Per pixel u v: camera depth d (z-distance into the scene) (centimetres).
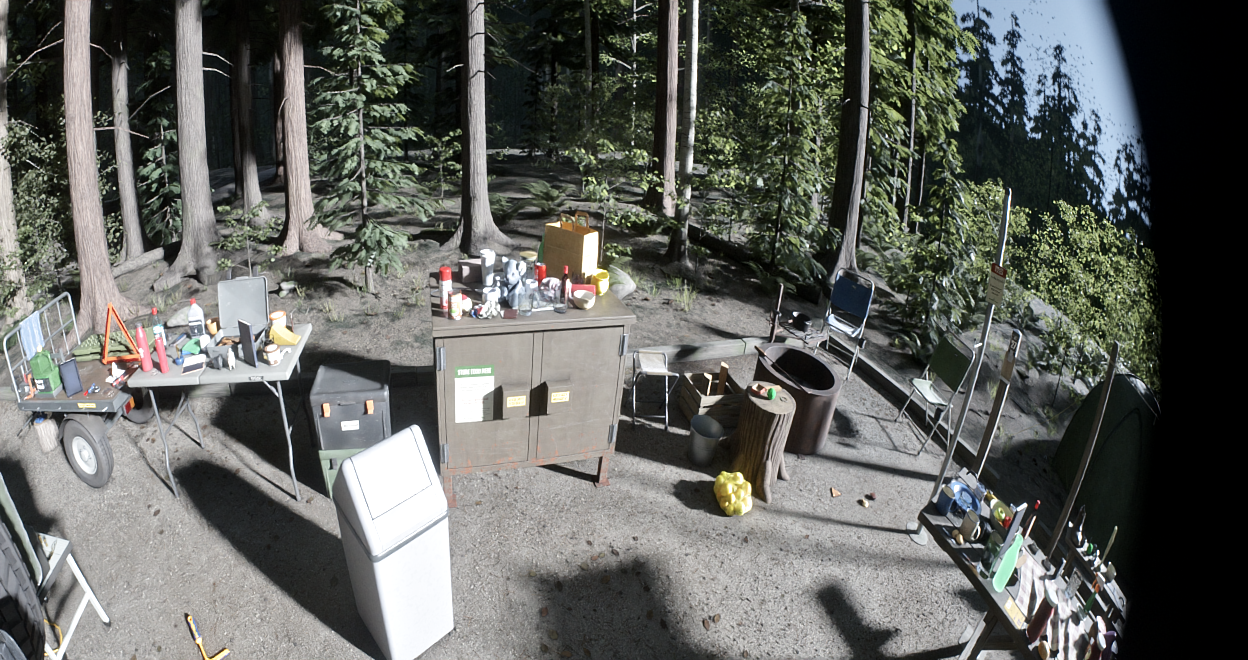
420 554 154.5
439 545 160.7
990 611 61.3
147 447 274.9
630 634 176.3
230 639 164.1
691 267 614.1
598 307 232.3
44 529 180.7
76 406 202.3
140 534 204.1
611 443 252.7
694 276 588.8
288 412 328.4
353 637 176.7
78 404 202.2
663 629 175.9
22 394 300.8
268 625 175.0
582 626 182.8
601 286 243.6
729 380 320.9
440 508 155.9
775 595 177.8
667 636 172.4
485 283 260.7
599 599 194.7
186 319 456.4
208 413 321.1
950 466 215.7
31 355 208.8
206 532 217.1
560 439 245.9
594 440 250.0
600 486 262.7
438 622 173.5
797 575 184.3
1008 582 58.7
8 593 49.5
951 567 142.6
